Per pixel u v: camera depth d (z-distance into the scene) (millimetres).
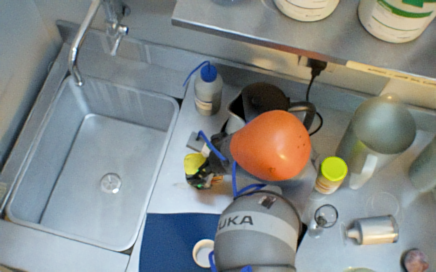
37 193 1329
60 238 1154
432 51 777
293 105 1087
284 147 838
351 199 1213
